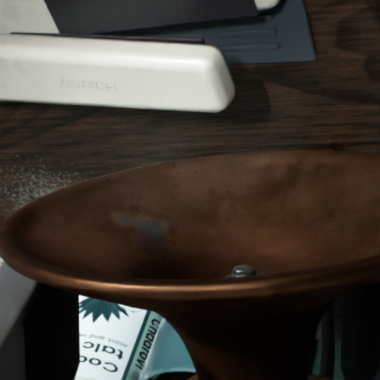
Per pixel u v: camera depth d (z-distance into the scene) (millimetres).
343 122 486
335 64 463
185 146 526
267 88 484
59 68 410
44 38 416
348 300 140
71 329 138
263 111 495
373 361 118
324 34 452
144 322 587
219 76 378
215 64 375
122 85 400
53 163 564
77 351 145
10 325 107
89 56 399
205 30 465
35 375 114
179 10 438
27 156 565
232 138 513
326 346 441
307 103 484
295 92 481
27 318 114
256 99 490
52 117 537
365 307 125
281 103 488
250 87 486
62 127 541
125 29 454
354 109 478
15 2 462
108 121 528
